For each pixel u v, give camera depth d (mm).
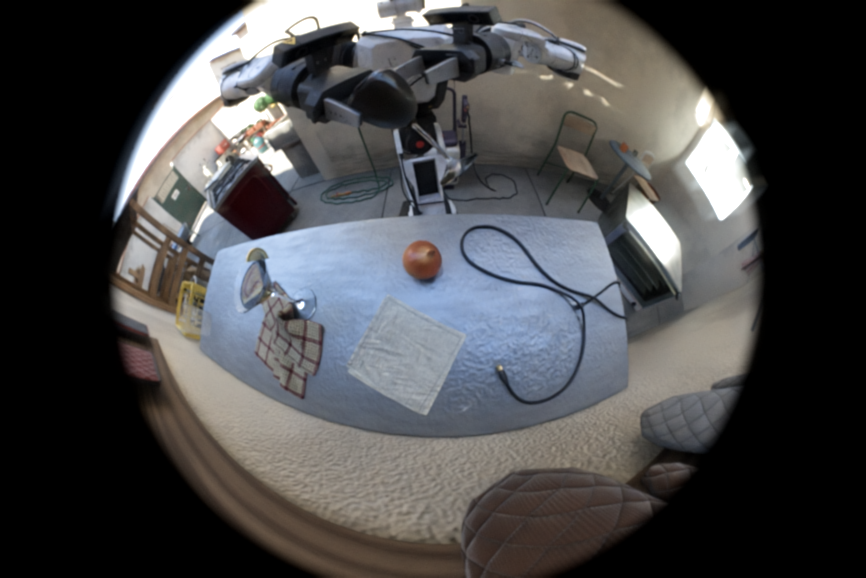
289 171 2040
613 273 366
